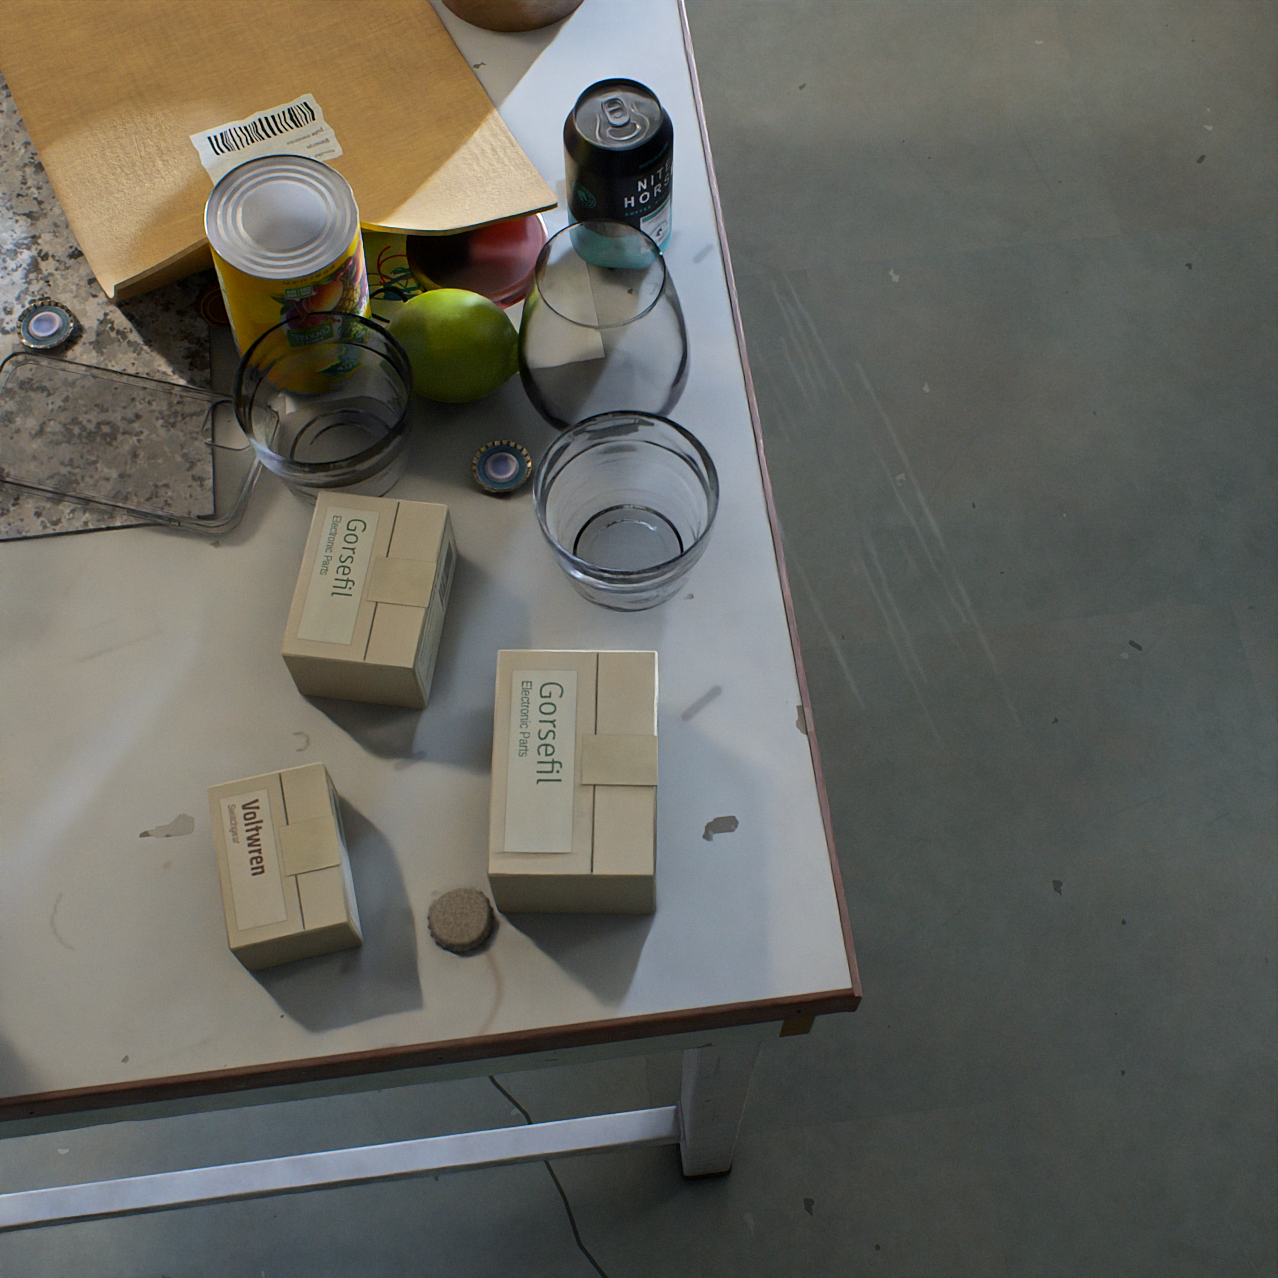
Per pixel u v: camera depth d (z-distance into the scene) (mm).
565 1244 1496
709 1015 816
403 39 1054
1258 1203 1507
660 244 970
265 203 879
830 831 850
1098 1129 1533
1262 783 1664
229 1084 817
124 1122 1540
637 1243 1496
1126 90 2013
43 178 1014
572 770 800
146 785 862
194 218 997
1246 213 1940
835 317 1886
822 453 1816
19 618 900
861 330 1879
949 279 1906
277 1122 1539
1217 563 1761
